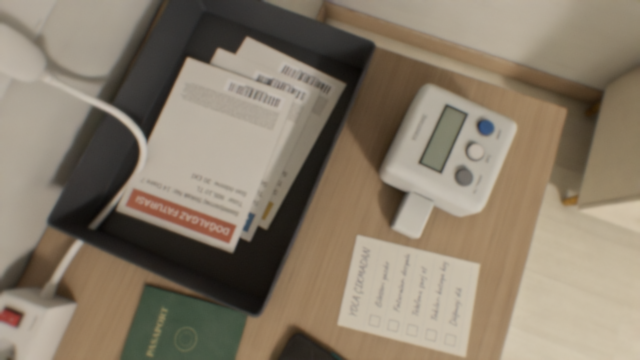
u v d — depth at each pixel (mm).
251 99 421
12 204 355
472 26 1082
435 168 345
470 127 353
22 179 356
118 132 392
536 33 1019
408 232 373
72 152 404
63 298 385
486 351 374
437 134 351
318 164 410
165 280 390
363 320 380
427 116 355
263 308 331
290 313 382
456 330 378
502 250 394
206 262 390
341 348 375
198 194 399
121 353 376
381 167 379
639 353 1060
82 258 395
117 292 388
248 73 430
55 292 388
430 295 385
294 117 419
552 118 422
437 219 401
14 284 392
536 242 1123
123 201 395
